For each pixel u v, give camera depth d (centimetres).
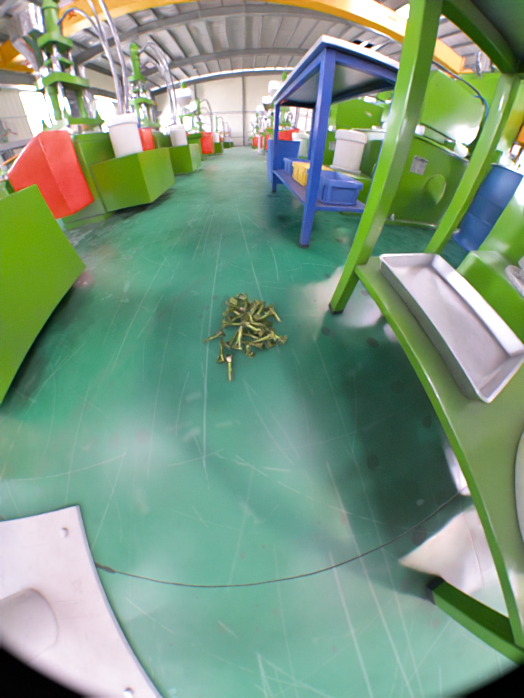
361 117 179.7
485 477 7.9
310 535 15.3
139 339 45.7
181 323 51.8
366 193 113.6
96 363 37.1
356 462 25.8
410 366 42.2
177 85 989.5
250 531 15.9
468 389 16.5
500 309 30.3
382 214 32.4
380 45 530.3
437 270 42.0
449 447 23.6
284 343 49.1
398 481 21.1
